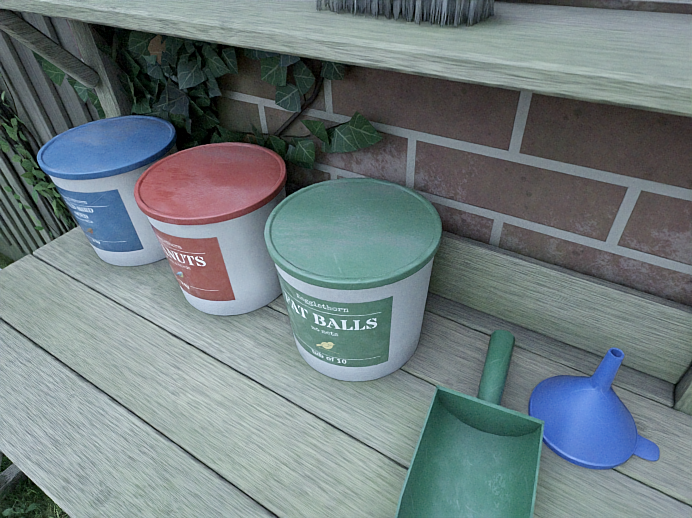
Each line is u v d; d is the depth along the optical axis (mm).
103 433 473
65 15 472
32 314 611
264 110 611
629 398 479
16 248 1899
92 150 616
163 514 410
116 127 672
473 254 531
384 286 407
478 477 421
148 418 485
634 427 444
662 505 399
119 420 484
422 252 423
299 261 420
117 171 573
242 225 506
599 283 471
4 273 679
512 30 313
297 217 475
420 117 491
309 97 557
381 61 311
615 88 246
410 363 524
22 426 484
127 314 604
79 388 517
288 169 652
